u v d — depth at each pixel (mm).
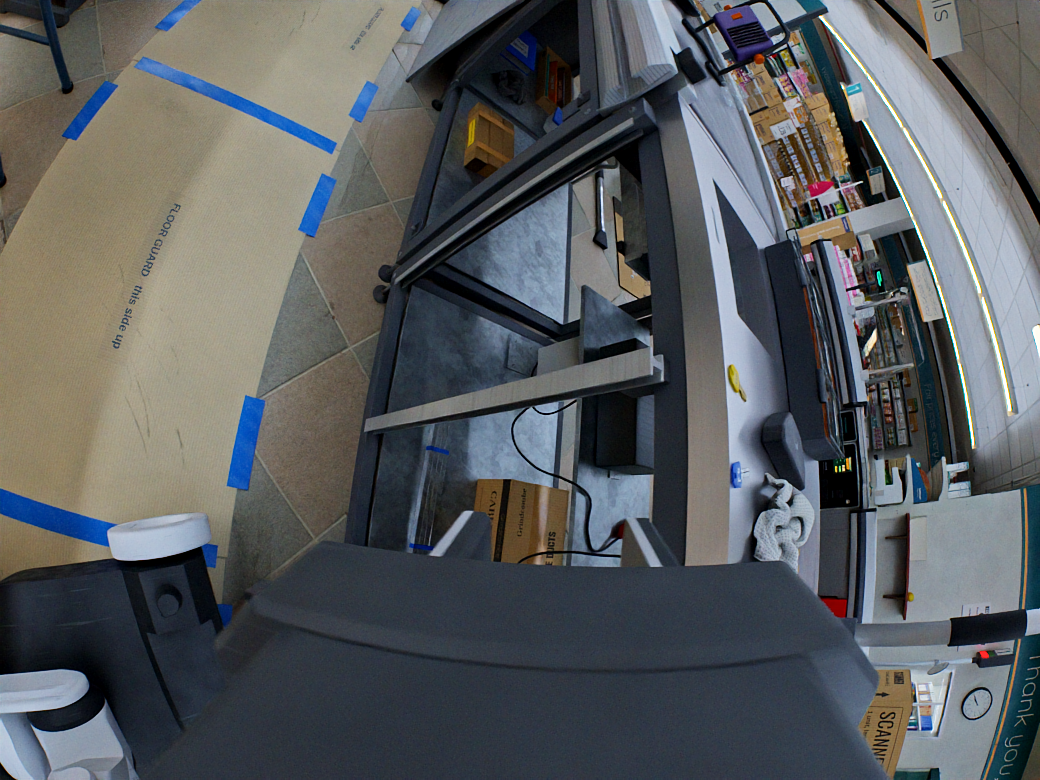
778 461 420
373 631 50
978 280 3086
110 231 620
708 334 375
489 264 1175
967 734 1330
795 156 4682
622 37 554
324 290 978
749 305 580
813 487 641
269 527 794
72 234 555
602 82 526
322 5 1044
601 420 844
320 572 63
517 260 1259
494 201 710
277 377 868
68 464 519
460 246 801
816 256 2710
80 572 420
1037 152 1262
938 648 1945
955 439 6507
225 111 818
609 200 2064
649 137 509
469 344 1077
